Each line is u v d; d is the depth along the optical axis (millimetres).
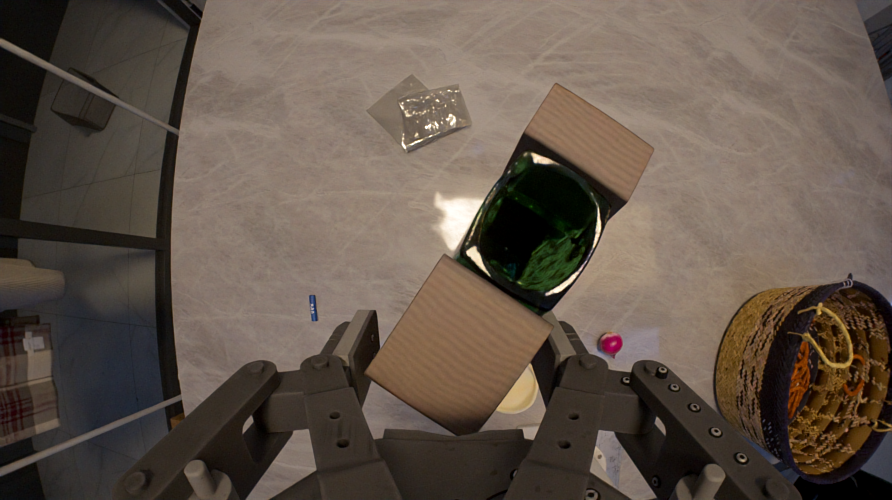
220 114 622
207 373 599
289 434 99
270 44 623
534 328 111
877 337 360
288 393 93
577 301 559
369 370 115
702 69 557
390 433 75
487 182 578
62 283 474
